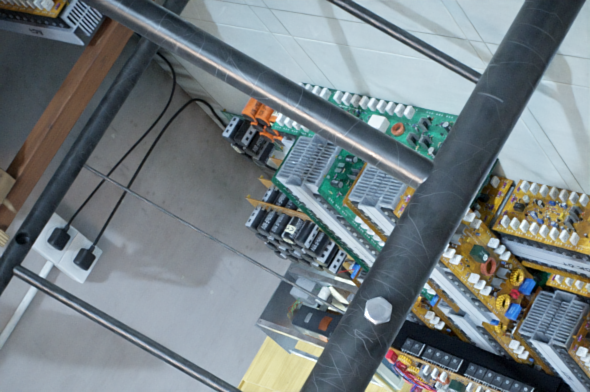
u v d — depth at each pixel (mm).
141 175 3153
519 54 723
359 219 2600
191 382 3451
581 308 2659
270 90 713
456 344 2961
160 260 3266
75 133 2987
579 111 2224
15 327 3010
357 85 2610
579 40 2015
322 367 687
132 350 3278
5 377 3026
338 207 2573
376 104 2596
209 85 3054
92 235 3096
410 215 706
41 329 3063
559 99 2222
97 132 1927
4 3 2449
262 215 3051
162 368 3365
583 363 2679
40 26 2427
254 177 3419
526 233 2539
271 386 5022
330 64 2585
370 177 2494
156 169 3181
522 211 2567
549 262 2586
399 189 2428
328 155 2556
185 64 3010
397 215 2416
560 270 2610
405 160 712
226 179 3351
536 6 730
